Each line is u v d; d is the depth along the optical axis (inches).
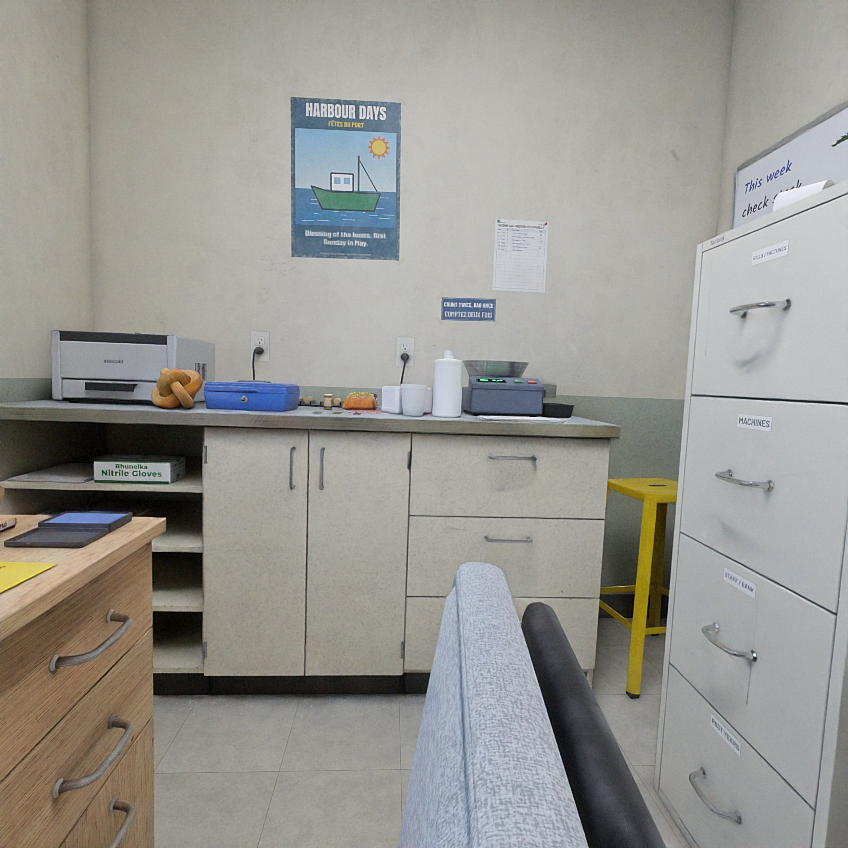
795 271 34.40
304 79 76.45
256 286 78.59
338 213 78.43
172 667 59.54
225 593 58.46
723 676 40.37
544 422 59.13
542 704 6.18
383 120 77.69
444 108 78.16
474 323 81.31
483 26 77.50
